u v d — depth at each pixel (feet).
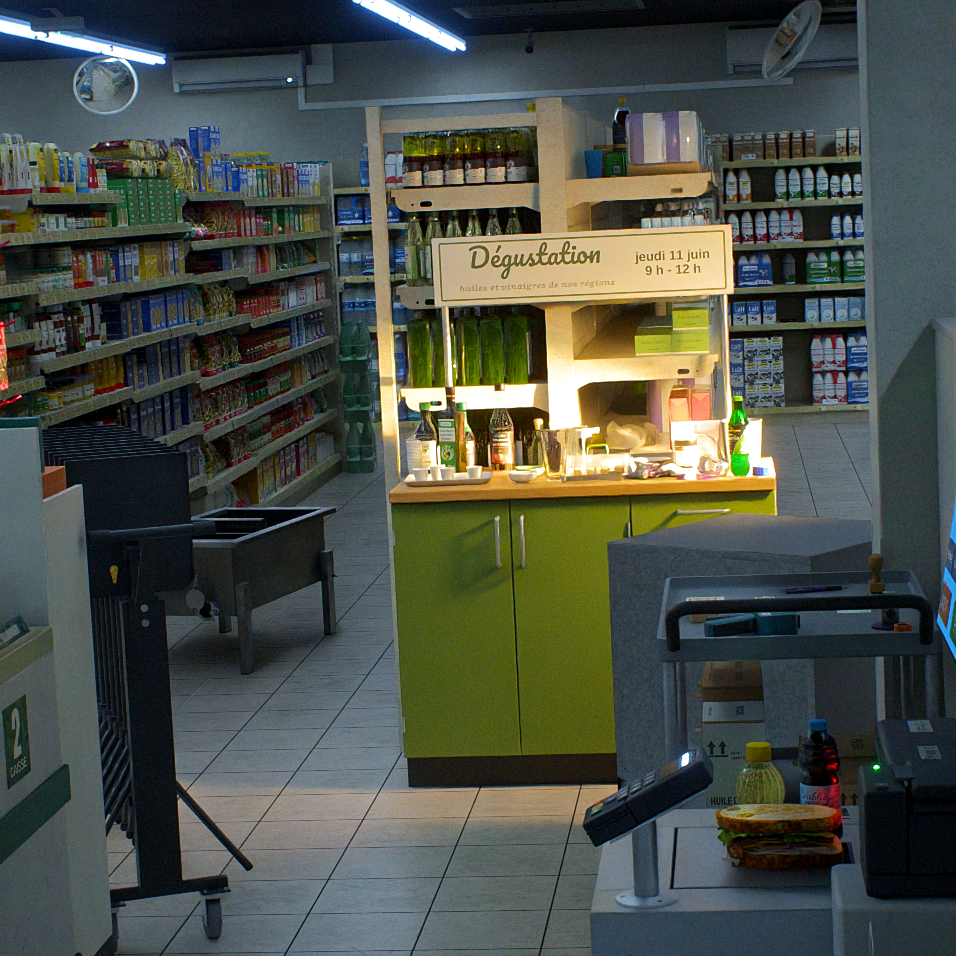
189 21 50.208
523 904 19.431
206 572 29.621
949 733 10.561
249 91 59.516
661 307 31.124
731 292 24.026
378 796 23.210
